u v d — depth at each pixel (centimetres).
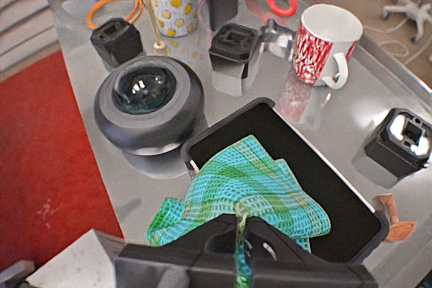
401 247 25.8
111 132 27.3
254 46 35.5
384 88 36.6
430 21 147.2
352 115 34.4
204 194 20.6
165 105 27.8
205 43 42.7
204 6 48.2
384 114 34.3
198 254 8.5
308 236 20.6
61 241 97.9
